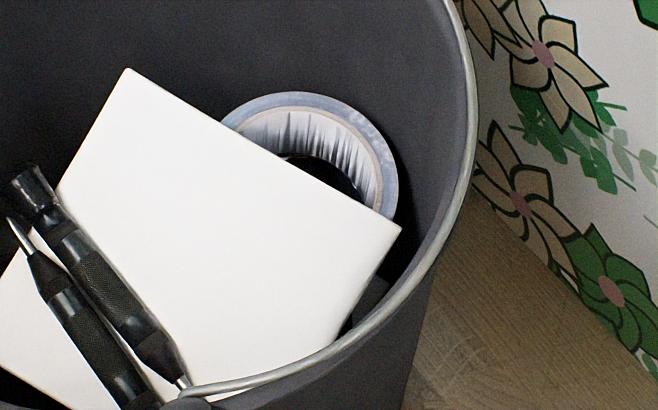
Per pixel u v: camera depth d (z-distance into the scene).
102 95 1.028
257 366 0.892
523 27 0.923
